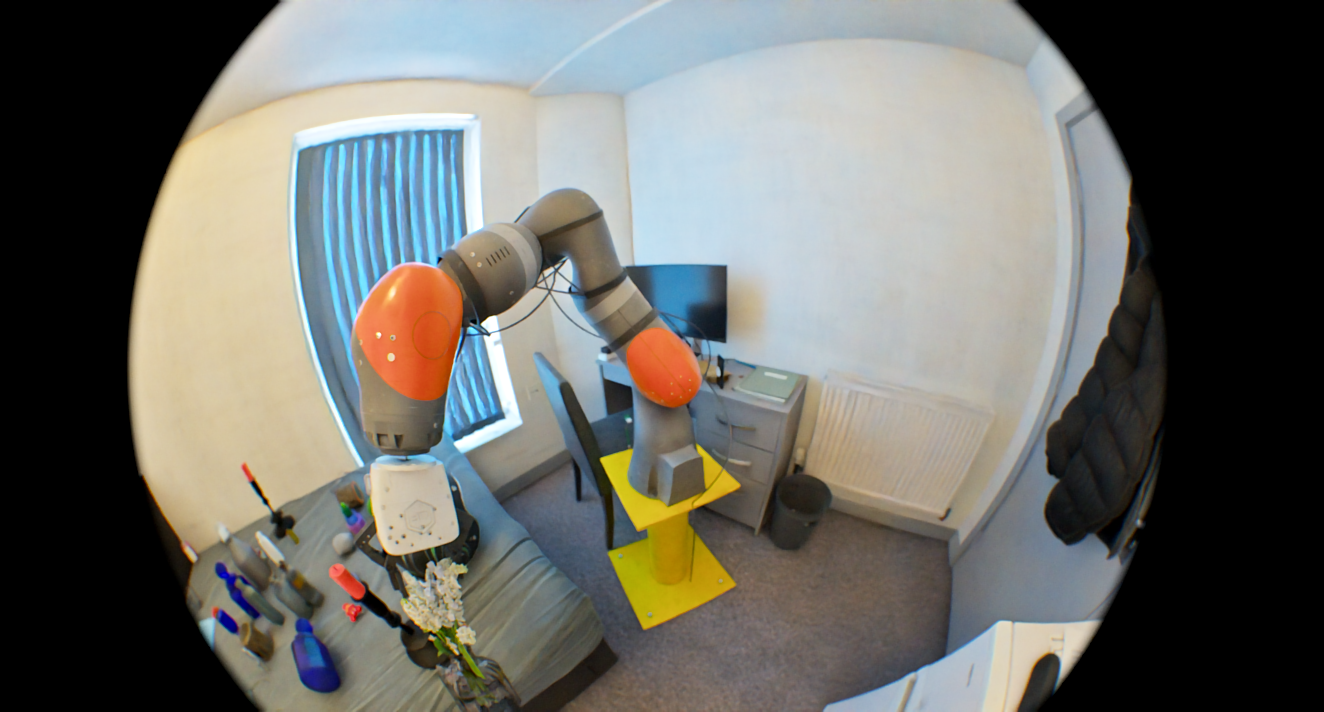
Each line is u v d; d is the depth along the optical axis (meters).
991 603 0.294
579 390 1.847
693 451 0.744
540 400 1.689
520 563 0.581
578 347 1.746
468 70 0.726
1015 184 0.331
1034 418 0.449
